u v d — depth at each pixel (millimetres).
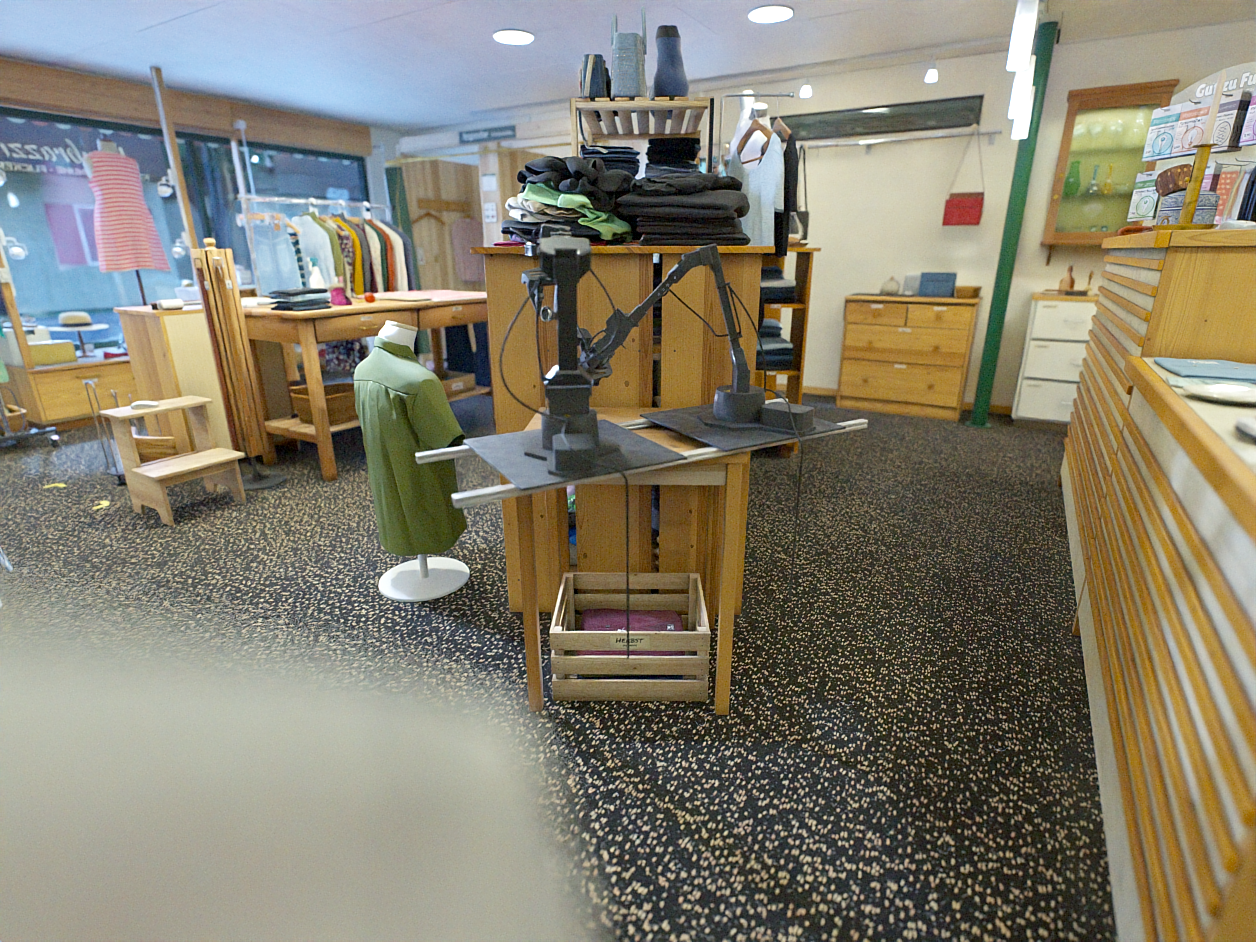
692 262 1515
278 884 88
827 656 1979
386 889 100
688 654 1972
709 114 2448
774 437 1526
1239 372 1497
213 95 5468
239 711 79
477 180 6734
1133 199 2471
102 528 2910
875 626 2136
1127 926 1054
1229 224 1832
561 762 1573
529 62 4538
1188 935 789
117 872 73
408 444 2115
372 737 91
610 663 1745
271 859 85
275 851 84
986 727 1684
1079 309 4104
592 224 1926
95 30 3854
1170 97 3784
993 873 1290
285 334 3344
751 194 2552
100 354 4874
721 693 1708
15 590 2379
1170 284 1742
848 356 4931
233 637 2086
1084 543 2127
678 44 2635
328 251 4049
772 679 1874
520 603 2215
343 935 98
